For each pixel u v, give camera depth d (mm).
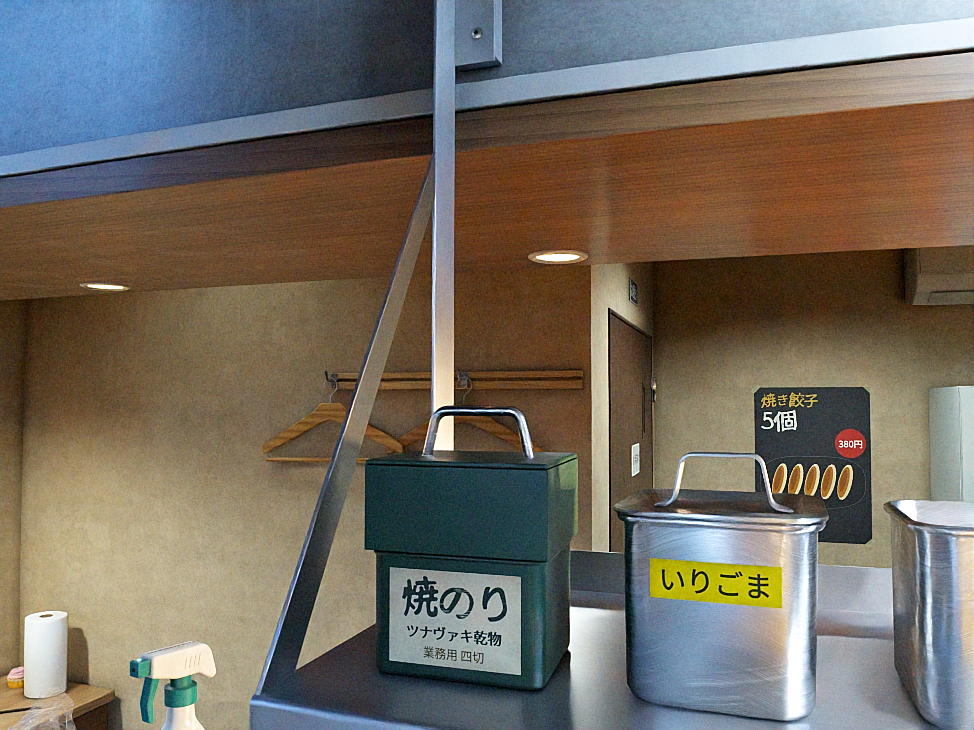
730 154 628
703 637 339
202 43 737
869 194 745
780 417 2925
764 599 329
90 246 1005
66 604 2348
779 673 326
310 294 2106
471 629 374
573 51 612
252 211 822
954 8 521
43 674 2168
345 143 663
